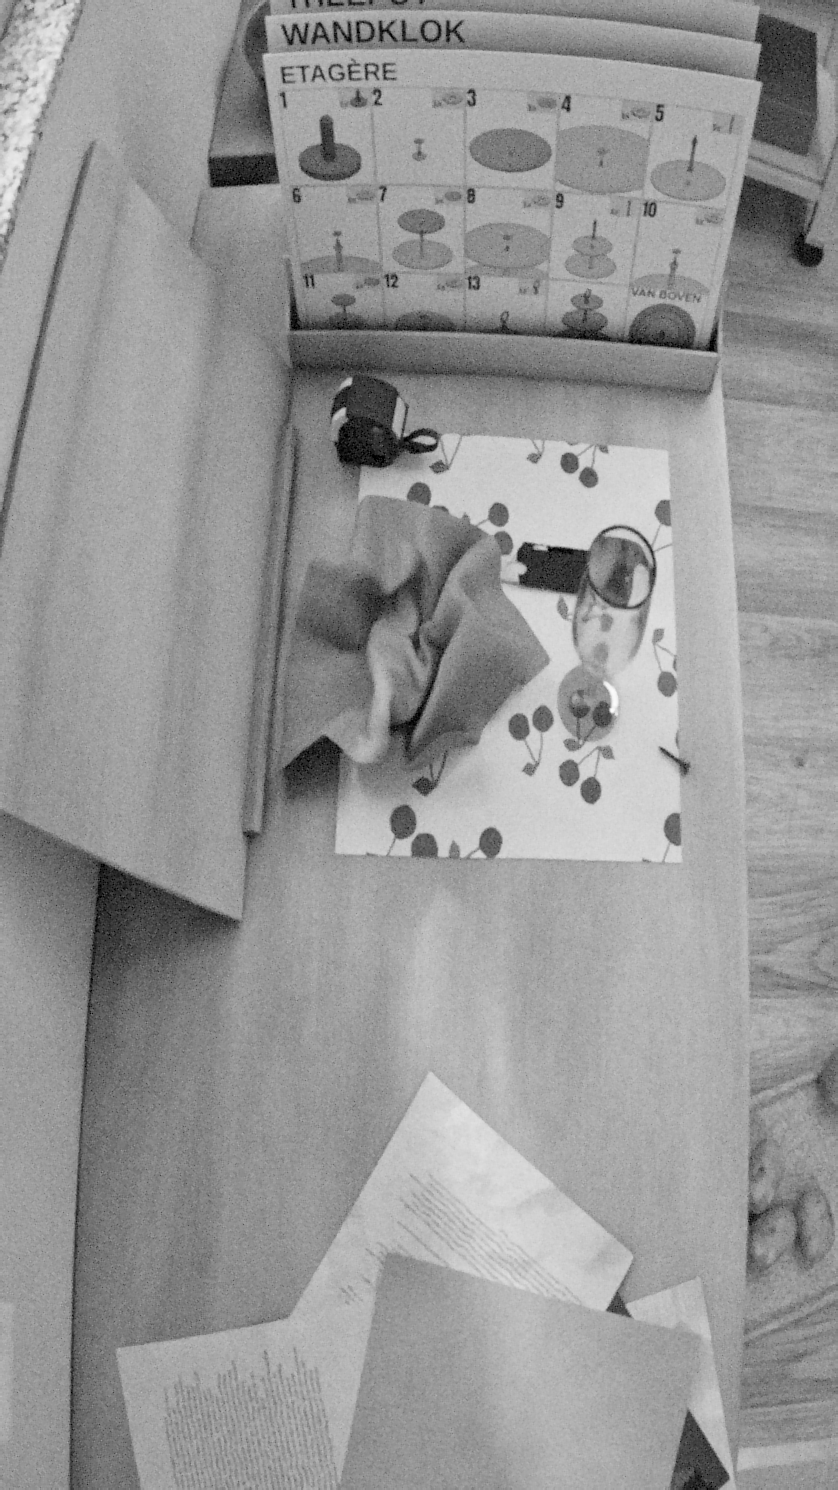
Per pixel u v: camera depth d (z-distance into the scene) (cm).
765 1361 155.0
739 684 91.3
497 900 86.8
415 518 89.0
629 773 89.3
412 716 88.7
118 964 85.9
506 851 87.8
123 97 80.7
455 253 89.2
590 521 95.4
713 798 88.7
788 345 204.3
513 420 98.4
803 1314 154.8
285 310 102.4
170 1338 77.8
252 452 92.5
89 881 85.7
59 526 69.1
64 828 67.8
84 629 71.0
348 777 89.6
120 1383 76.7
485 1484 74.2
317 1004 84.9
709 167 79.1
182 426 83.0
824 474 196.2
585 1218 79.9
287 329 95.6
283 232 105.2
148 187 90.3
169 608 80.3
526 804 88.8
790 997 170.7
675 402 98.8
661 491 96.2
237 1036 84.3
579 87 74.3
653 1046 83.5
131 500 76.6
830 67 197.6
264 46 109.9
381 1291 78.4
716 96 73.4
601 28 72.0
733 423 199.2
